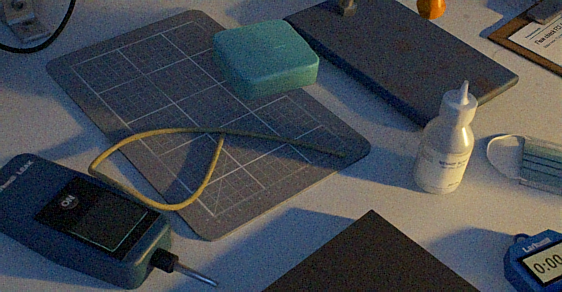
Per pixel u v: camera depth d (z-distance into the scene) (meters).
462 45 0.707
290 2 0.773
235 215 0.535
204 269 0.501
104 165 0.570
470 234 0.542
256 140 0.599
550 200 0.575
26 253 0.500
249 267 0.505
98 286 0.484
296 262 0.511
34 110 0.613
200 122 0.611
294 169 0.576
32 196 0.501
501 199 0.572
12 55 0.669
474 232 0.544
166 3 0.754
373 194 0.566
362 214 0.550
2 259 0.495
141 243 0.476
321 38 0.699
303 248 0.521
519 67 0.711
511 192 0.579
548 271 0.500
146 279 0.491
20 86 0.636
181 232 0.524
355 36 0.705
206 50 0.690
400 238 0.516
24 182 0.510
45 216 0.486
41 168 0.521
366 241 0.512
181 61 0.674
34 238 0.485
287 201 0.554
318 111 0.633
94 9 0.736
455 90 0.534
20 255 0.499
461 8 0.788
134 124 0.603
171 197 0.544
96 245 0.471
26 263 0.494
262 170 0.573
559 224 0.556
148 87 0.641
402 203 0.561
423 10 0.639
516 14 0.787
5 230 0.502
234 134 0.603
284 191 0.557
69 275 0.489
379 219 0.528
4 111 0.610
